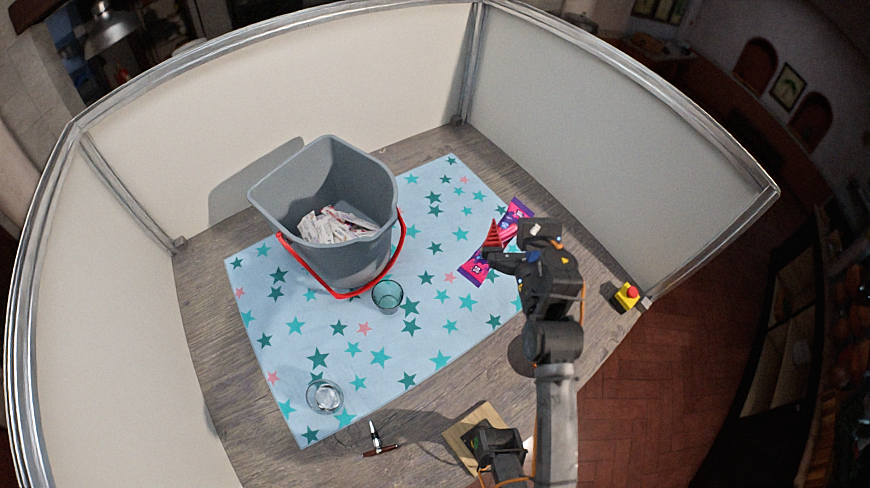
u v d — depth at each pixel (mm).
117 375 351
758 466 540
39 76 493
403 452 602
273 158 919
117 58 2095
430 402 676
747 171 394
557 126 906
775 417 679
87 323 330
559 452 272
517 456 450
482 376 714
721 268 1882
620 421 1292
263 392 661
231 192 905
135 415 340
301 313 792
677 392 1339
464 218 994
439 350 751
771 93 2568
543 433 294
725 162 462
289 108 824
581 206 970
